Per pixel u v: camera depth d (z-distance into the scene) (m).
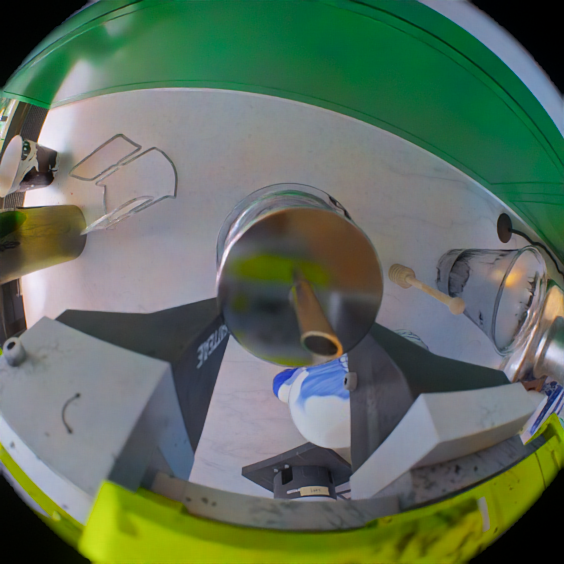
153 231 0.226
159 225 0.225
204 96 0.193
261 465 0.296
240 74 0.156
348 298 0.066
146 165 0.209
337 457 0.294
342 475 0.303
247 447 0.298
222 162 0.212
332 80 0.142
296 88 0.169
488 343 0.268
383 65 0.102
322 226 0.062
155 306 0.245
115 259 0.232
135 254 0.231
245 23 0.085
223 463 0.310
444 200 0.221
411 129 0.176
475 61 0.053
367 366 0.065
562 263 0.233
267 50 0.116
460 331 0.260
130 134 0.199
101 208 0.217
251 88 0.182
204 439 0.295
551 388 0.262
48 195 0.207
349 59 0.108
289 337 0.069
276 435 0.292
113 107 0.187
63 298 0.242
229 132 0.204
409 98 0.129
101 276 0.236
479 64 0.053
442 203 0.222
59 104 0.163
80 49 0.068
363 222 0.227
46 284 0.236
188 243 0.230
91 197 0.213
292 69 0.138
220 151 0.209
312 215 0.061
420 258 0.236
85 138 0.193
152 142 0.203
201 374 0.056
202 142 0.206
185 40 0.101
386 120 0.179
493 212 0.222
